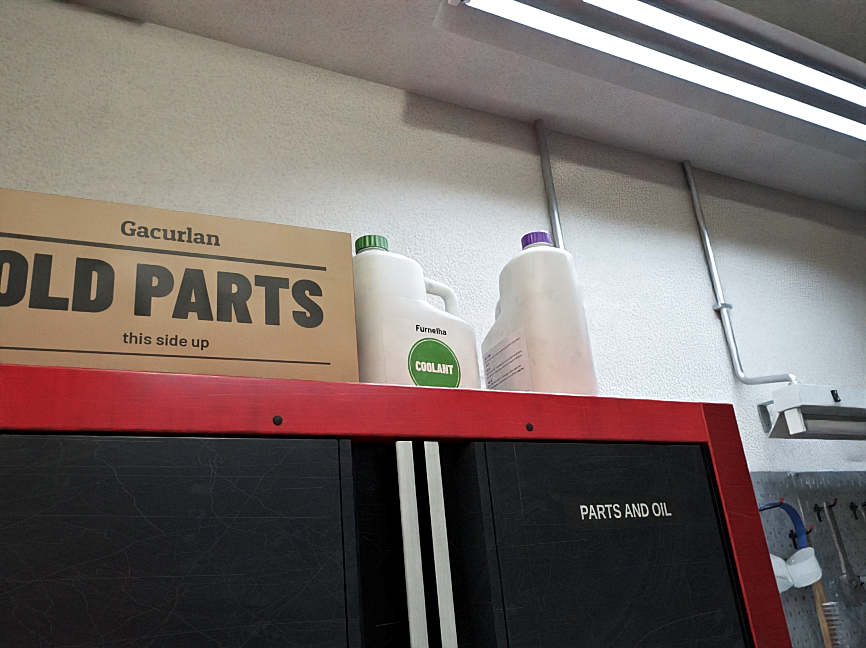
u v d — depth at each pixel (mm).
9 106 1081
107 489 538
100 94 1157
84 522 524
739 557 809
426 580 642
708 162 1841
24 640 483
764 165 1880
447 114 1506
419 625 607
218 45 1298
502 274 1067
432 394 698
